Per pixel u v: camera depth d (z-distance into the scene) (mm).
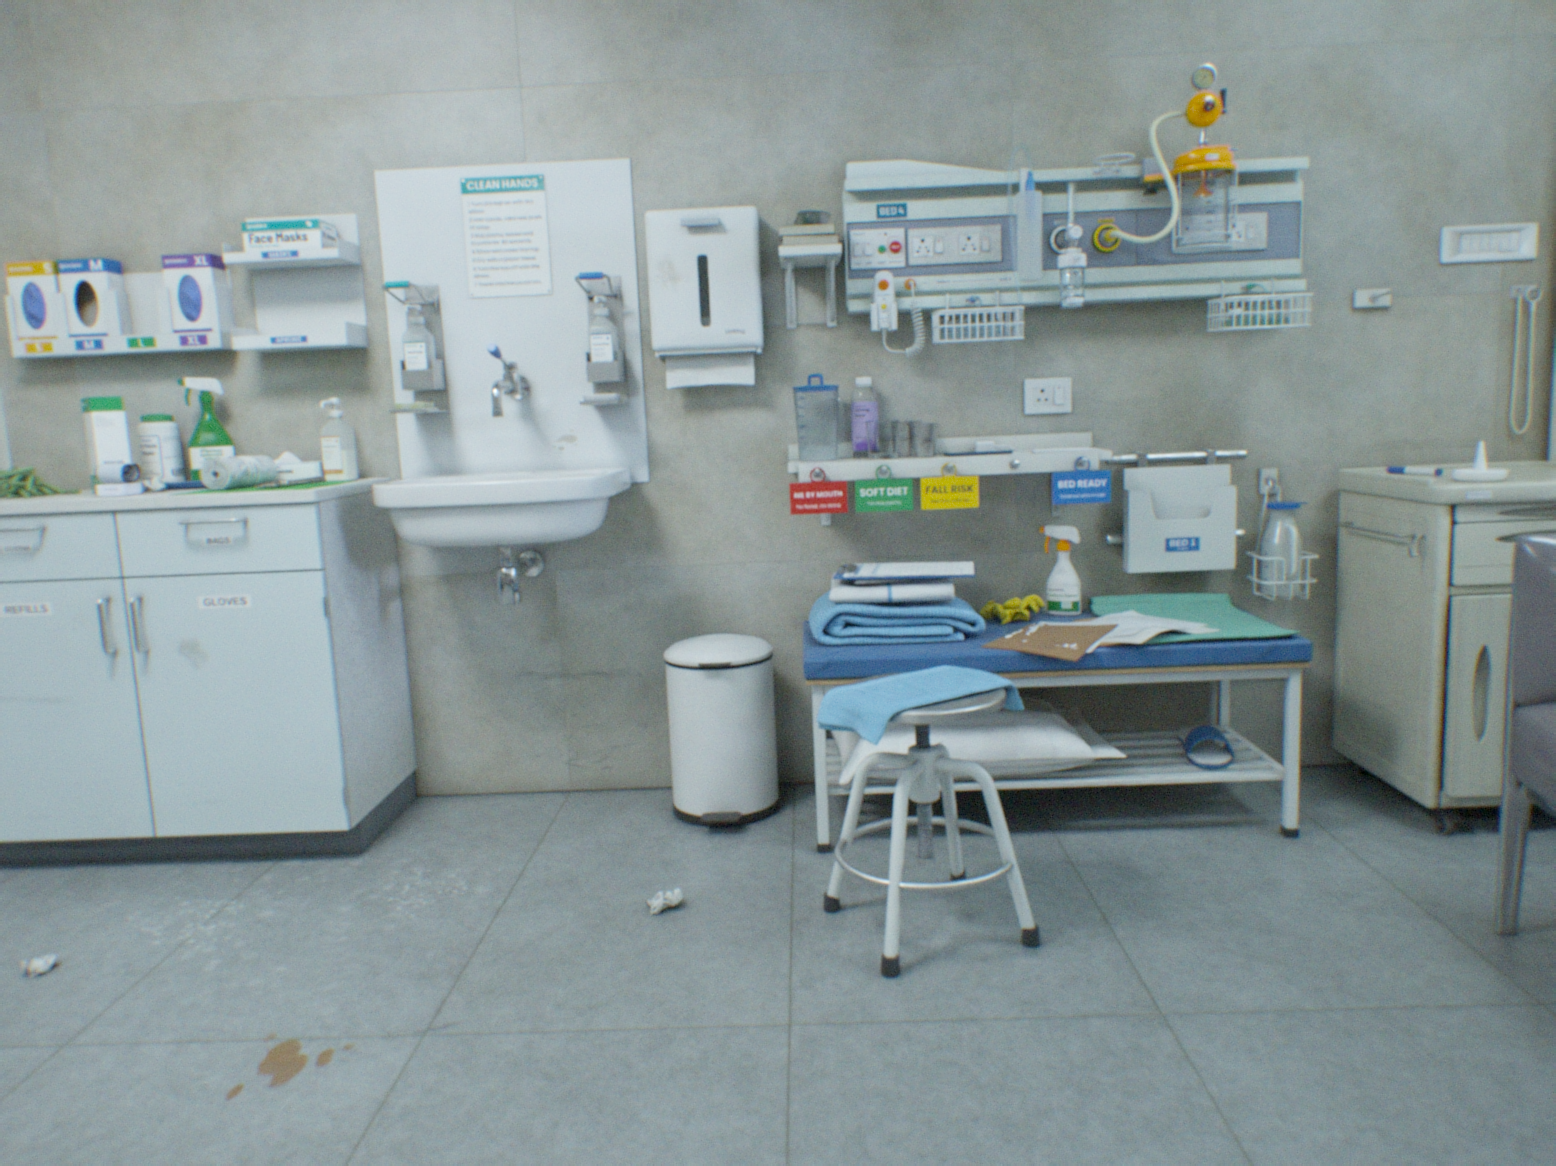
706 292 2839
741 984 1980
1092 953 2037
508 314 2861
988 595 2945
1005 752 2526
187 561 2506
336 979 2061
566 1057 1777
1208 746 2682
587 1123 1608
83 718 2563
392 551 2927
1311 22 2727
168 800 2587
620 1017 1888
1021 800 2830
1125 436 2878
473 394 2892
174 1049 1849
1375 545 2670
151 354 2901
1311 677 2958
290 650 2530
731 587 2956
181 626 2527
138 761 2575
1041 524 2915
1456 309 2816
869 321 2851
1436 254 2798
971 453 2725
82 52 2797
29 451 2944
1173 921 2147
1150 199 2731
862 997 1919
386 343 2884
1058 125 2773
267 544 2496
